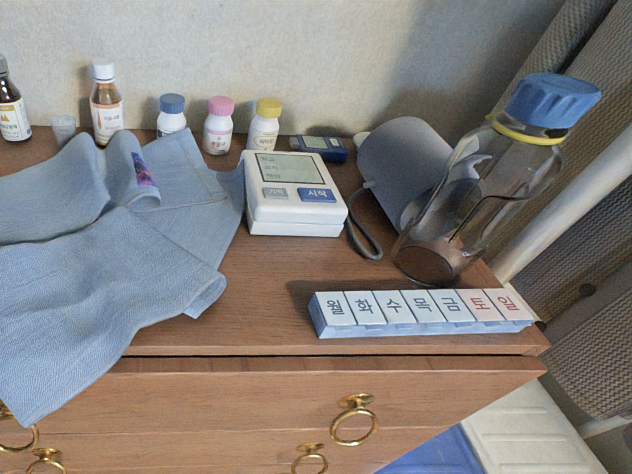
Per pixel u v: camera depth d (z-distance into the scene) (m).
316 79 0.604
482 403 0.456
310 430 0.510
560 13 0.491
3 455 0.539
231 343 0.371
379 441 0.558
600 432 1.030
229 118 0.575
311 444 0.548
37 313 0.366
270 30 0.549
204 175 0.557
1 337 0.340
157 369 0.368
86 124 0.646
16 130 0.573
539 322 0.532
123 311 0.355
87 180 0.473
